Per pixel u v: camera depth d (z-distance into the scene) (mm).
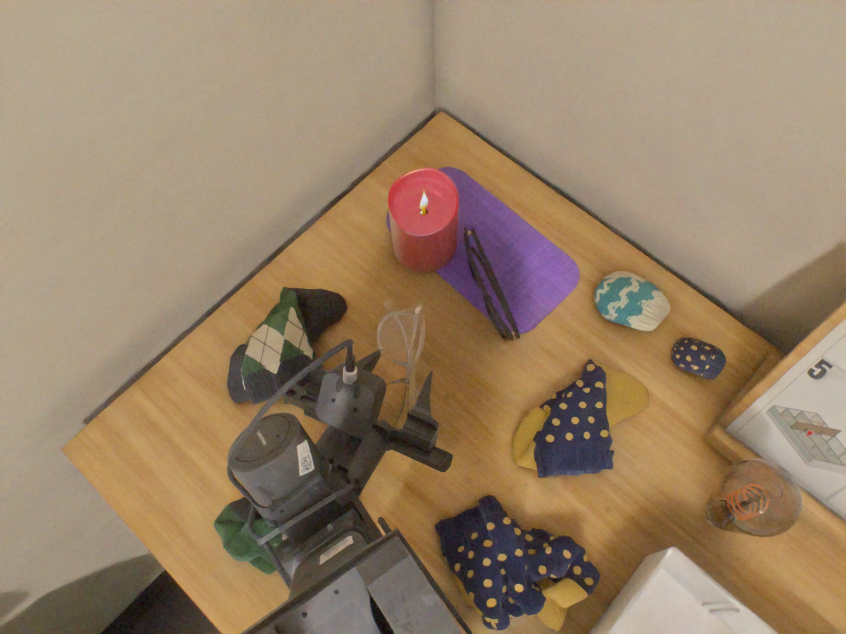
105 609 1188
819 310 701
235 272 829
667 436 720
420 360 760
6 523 796
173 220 684
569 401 697
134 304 721
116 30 504
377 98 824
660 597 654
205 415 739
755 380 732
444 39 823
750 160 628
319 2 646
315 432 729
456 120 931
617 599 642
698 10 557
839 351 595
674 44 597
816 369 616
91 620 1171
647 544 677
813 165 584
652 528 683
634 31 617
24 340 632
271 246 853
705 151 658
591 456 683
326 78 726
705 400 735
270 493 522
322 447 596
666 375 747
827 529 667
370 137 868
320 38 679
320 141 791
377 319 781
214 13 561
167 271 728
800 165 593
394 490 703
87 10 477
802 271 679
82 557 997
